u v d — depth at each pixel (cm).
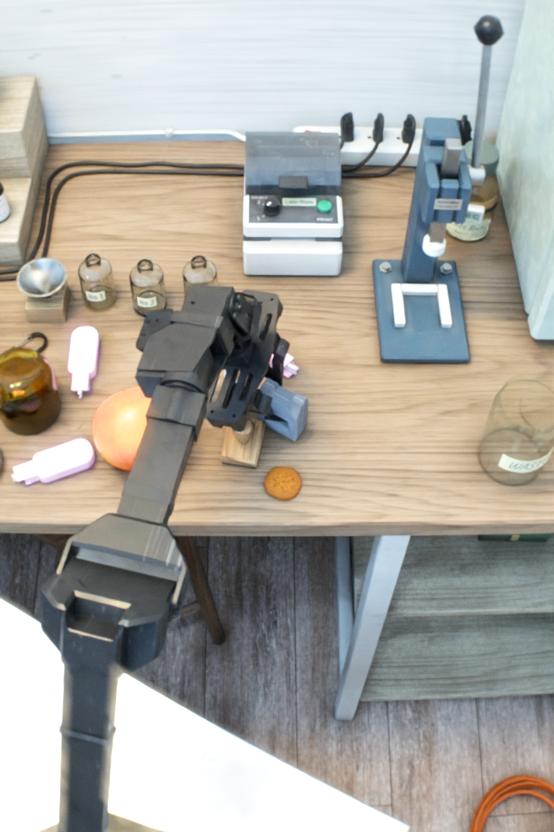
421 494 111.4
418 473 112.9
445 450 114.6
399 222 134.2
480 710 187.4
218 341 91.6
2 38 127.8
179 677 191.0
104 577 77.6
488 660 177.8
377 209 135.4
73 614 74.1
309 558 205.4
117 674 73.2
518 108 123.7
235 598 200.4
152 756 103.3
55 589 73.9
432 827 174.7
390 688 175.0
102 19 126.1
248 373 102.9
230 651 194.2
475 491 111.7
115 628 73.6
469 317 125.3
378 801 177.7
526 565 153.6
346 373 120.3
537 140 115.6
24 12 124.4
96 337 120.6
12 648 109.8
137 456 84.7
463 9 124.7
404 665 177.4
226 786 101.7
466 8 124.5
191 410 86.9
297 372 120.3
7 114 126.5
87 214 134.6
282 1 124.3
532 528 110.9
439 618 182.5
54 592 73.4
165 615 74.3
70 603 72.9
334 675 191.6
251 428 110.8
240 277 128.4
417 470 113.1
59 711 105.8
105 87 136.1
